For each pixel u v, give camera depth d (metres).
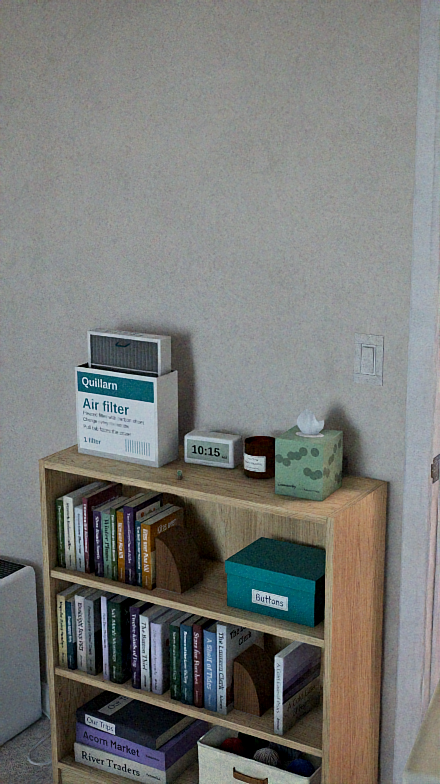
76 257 2.983
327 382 2.685
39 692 3.316
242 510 2.851
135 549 2.758
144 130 2.794
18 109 2.976
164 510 2.805
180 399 2.910
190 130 2.728
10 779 3.063
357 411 2.661
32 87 2.939
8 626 3.162
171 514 2.785
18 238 3.068
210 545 2.925
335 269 2.613
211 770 2.762
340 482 2.599
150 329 2.911
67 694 3.002
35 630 3.265
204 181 2.739
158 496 2.812
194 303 2.827
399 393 2.597
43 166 2.974
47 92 2.918
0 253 3.112
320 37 2.512
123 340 2.777
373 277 2.569
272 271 2.697
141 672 2.816
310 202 2.609
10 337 3.158
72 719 3.035
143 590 2.752
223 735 2.873
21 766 3.121
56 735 2.984
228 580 2.651
